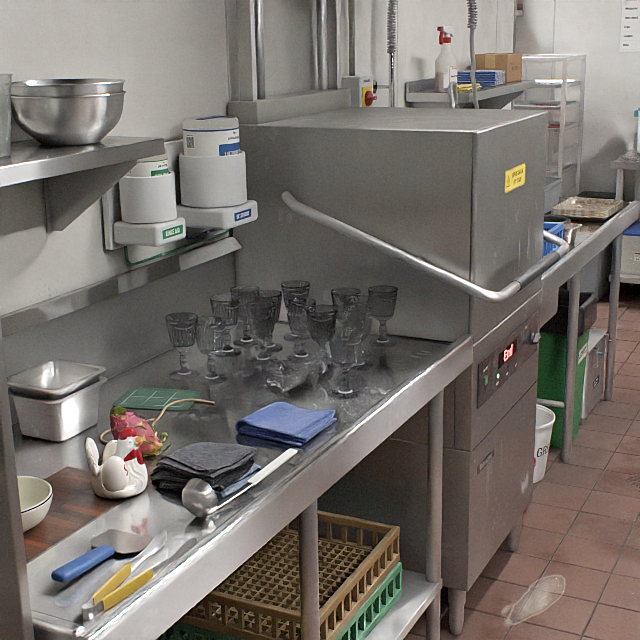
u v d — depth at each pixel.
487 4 4.859
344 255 2.879
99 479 1.911
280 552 2.828
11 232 2.259
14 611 1.426
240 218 2.714
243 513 1.775
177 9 2.708
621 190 6.289
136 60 2.579
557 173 6.590
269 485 1.962
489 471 3.036
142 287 2.659
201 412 2.338
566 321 4.191
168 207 2.494
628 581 3.345
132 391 2.474
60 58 2.336
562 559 3.488
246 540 1.775
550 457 4.298
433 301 2.793
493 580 3.366
